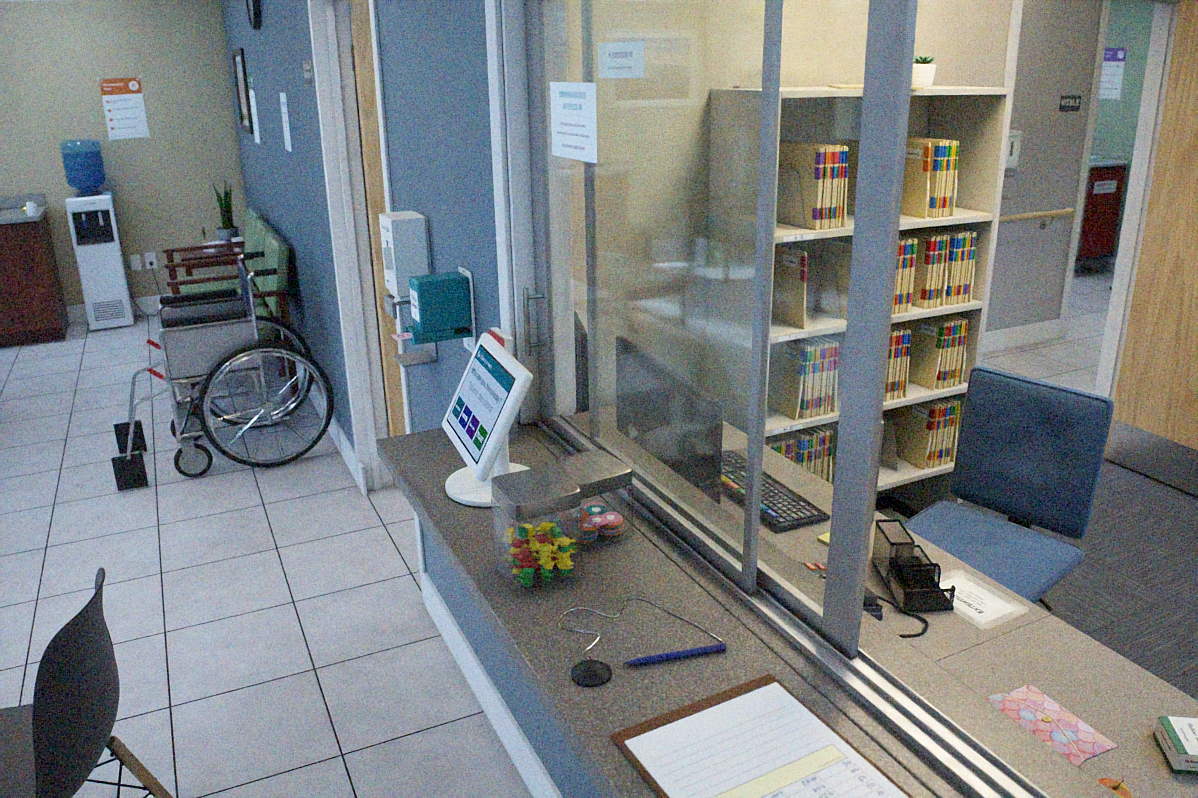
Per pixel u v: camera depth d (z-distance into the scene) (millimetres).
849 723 1054
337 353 4105
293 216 4733
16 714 1972
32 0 6118
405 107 2399
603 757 1009
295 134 4236
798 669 1152
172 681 2770
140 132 6677
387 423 3989
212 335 4035
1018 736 1023
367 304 3797
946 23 3068
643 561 1412
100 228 6529
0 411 5050
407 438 1893
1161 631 2933
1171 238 3757
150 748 2486
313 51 3428
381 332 3819
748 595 1310
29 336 6341
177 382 4019
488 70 1757
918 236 2954
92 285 6522
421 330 2090
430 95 2178
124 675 2795
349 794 2330
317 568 3412
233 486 4095
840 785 954
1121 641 2890
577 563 1409
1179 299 3769
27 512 3858
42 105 6339
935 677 1130
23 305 6184
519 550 1322
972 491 2808
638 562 1410
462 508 1590
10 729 1937
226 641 2970
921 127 3144
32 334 6346
